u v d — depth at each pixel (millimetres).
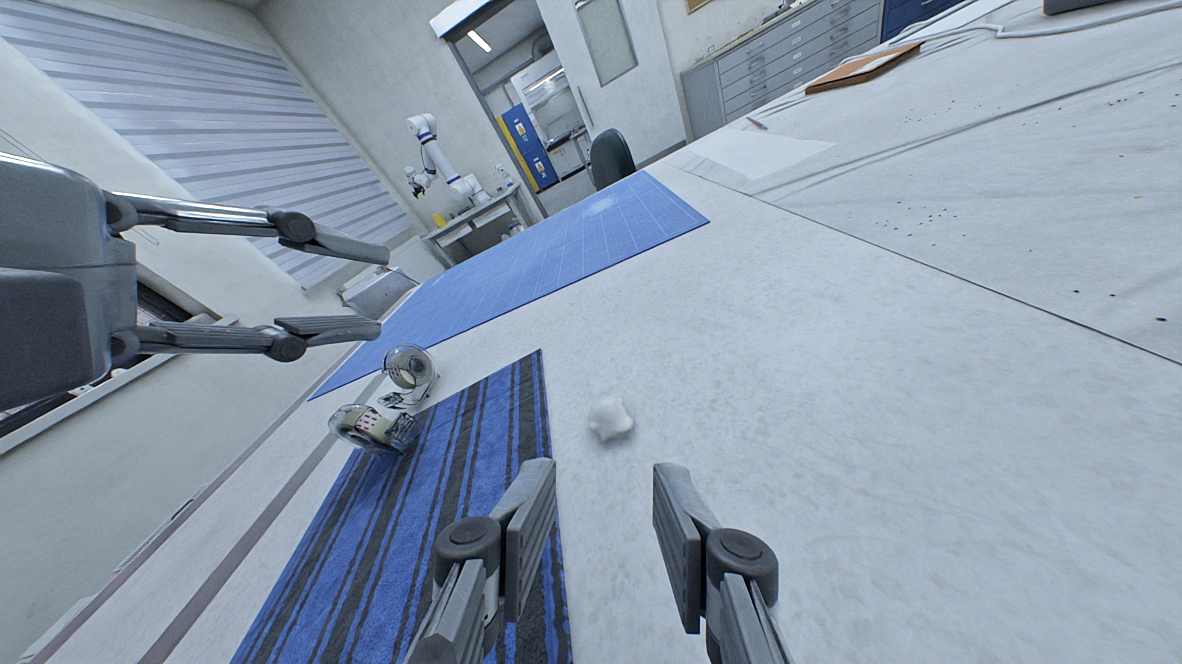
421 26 2778
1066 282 171
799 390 192
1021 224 211
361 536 261
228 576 304
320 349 2099
